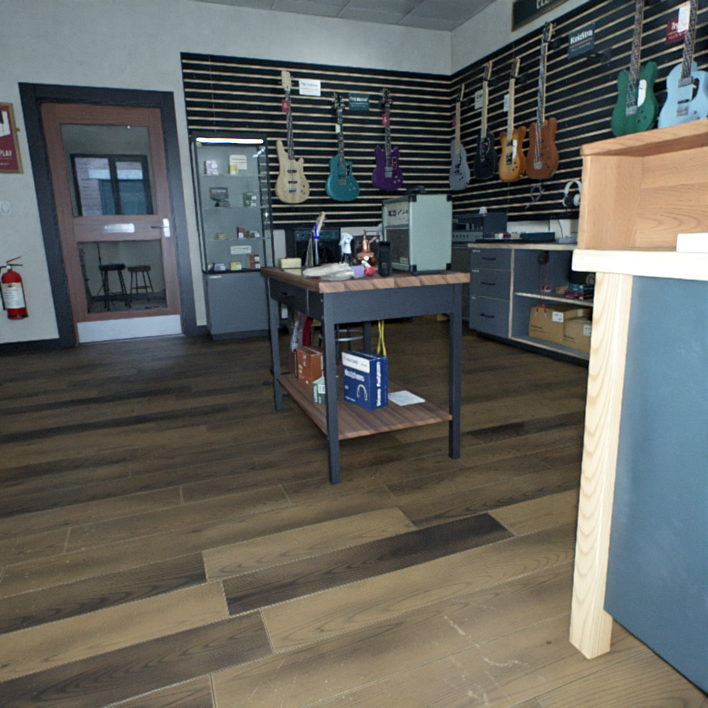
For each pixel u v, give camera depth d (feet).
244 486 6.512
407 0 15.201
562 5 13.123
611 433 3.378
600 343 3.341
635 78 10.890
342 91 16.761
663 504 3.142
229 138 14.514
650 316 3.083
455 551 5.070
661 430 3.099
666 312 2.984
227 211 16.087
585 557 3.677
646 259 2.854
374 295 6.219
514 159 14.726
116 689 3.635
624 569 3.476
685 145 2.881
